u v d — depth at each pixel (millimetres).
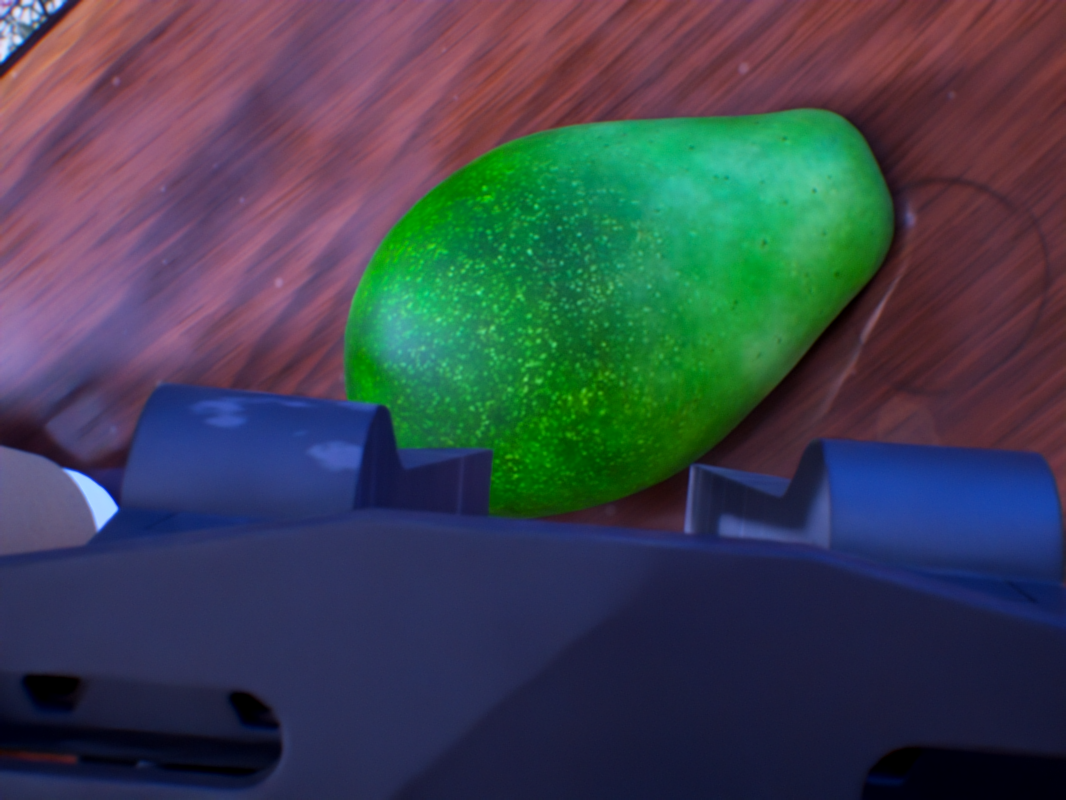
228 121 478
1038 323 383
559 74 437
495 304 376
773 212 382
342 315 458
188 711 153
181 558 135
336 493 175
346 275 459
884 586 134
